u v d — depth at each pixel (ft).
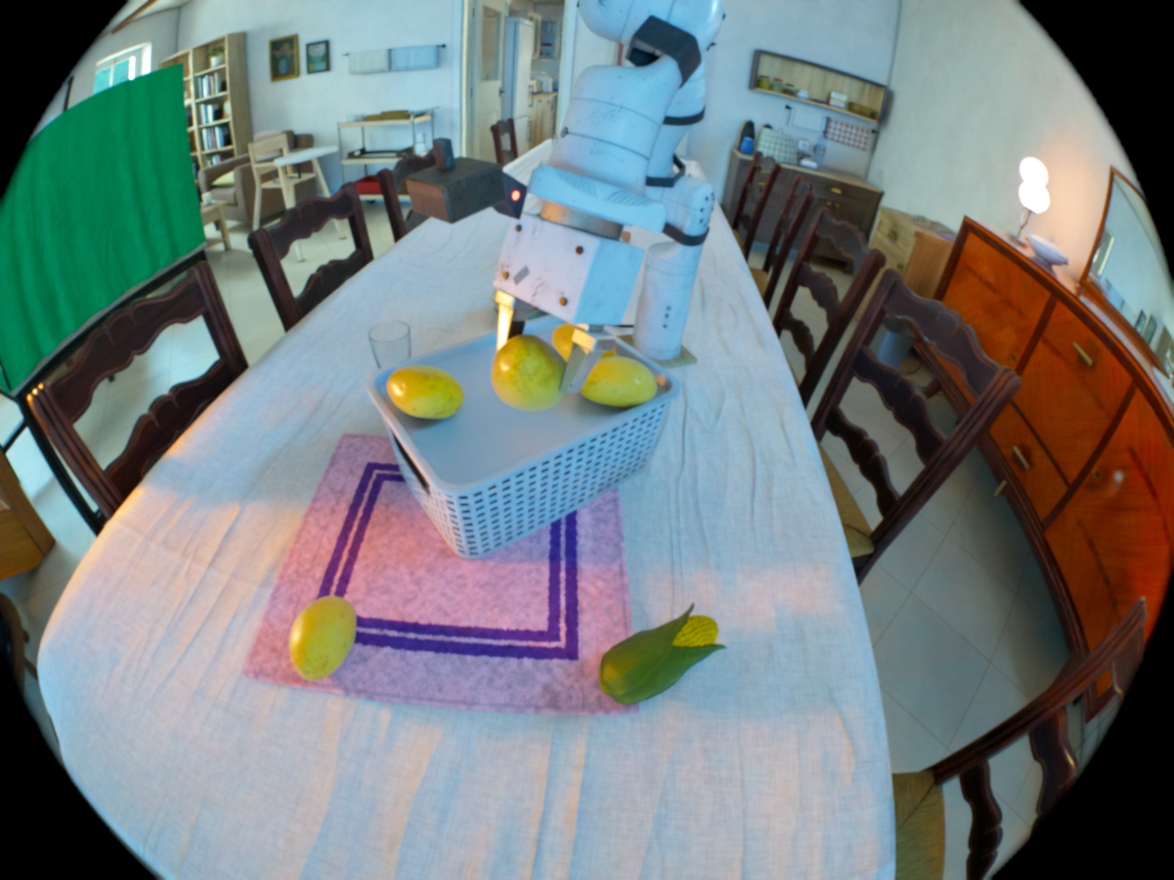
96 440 5.318
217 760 1.092
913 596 4.545
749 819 1.139
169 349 7.247
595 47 10.793
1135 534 2.292
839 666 1.484
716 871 1.022
